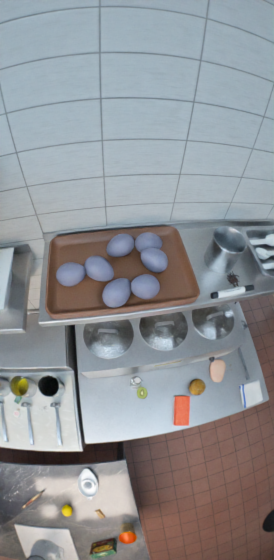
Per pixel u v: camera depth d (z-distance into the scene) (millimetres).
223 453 1369
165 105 380
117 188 556
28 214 574
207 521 967
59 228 641
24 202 537
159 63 299
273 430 1436
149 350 850
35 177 482
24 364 894
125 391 978
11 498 633
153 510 1081
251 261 639
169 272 582
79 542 514
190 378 1017
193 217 684
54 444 802
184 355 839
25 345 945
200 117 406
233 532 838
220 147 476
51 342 964
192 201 626
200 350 851
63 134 406
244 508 996
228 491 1138
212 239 566
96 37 242
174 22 221
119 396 963
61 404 922
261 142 460
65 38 233
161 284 560
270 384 1705
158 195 593
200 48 268
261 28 203
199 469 1300
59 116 370
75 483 749
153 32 241
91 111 374
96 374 881
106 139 435
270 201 651
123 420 895
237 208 669
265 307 2188
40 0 152
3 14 153
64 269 507
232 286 585
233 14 189
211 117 406
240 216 703
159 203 619
